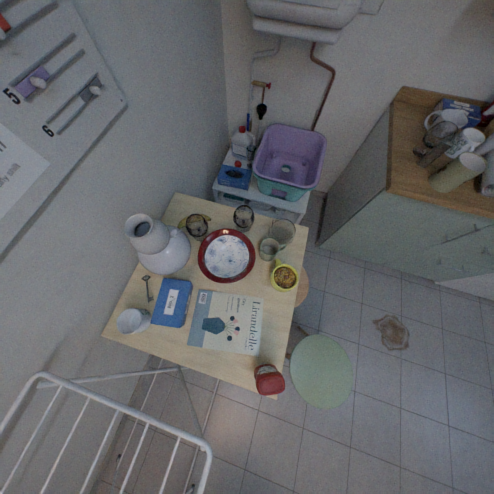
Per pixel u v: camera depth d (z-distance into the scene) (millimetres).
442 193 776
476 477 1120
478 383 1291
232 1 869
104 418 959
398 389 1275
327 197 1715
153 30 581
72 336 621
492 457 1153
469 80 859
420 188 784
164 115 737
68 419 714
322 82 1033
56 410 646
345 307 1466
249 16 895
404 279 1549
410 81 922
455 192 778
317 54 939
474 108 890
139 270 811
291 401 1247
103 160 546
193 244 857
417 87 934
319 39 699
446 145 723
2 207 357
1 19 291
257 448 1160
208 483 1102
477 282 1280
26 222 400
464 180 705
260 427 1197
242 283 794
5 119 329
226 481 1106
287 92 1128
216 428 1194
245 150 1288
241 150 1301
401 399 1255
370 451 1159
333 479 1112
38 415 584
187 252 725
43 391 577
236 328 727
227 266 806
